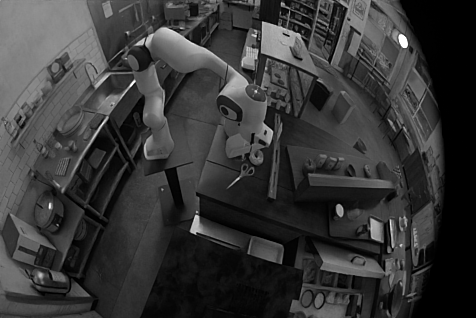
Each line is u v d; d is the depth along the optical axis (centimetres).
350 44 243.4
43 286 76.4
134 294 153.0
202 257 46.0
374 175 69.8
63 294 104.8
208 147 228.6
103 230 187.6
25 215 119.2
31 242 92.3
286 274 40.0
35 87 102.5
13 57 66.9
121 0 153.1
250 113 48.4
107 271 165.3
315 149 85.8
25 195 117.8
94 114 148.5
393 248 39.1
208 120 251.3
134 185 212.8
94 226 174.8
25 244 85.8
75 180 159.7
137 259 170.9
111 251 176.1
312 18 267.3
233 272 43.0
